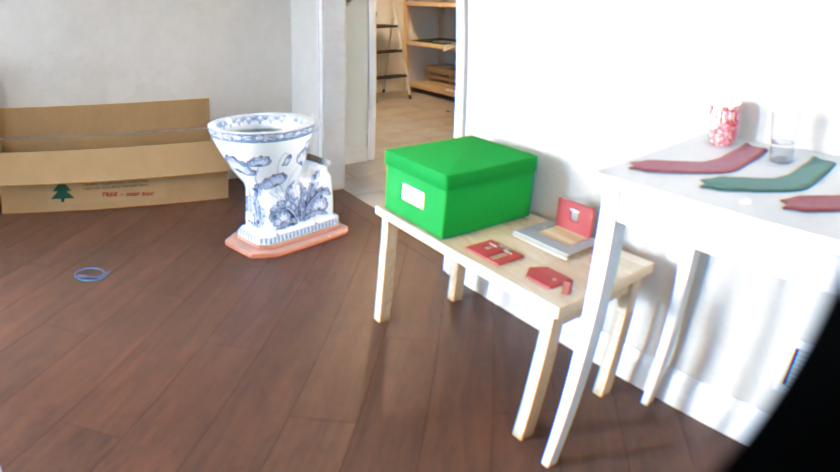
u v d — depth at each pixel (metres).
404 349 1.759
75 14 3.650
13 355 1.815
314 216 2.812
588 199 1.587
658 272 1.265
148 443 1.380
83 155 3.299
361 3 4.029
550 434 1.156
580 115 1.653
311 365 1.737
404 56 6.673
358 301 2.142
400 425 1.362
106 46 3.690
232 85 3.853
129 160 3.337
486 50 2.126
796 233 0.558
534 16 1.872
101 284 2.397
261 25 3.886
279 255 2.632
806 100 0.862
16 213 3.232
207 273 2.493
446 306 2.002
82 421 1.474
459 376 1.544
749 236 0.673
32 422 1.453
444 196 1.657
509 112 1.993
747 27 1.055
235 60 3.855
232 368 1.756
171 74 3.773
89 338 1.957
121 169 3.314
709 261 1.093
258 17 3.882
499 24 2.052
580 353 1.031
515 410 1.307
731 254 0.705
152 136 3.724
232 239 2.804
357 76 4.031
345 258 2.550
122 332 2.005
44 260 2.625
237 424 1.457
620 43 1.498
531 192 1.726
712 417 0.906
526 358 1.553
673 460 0.854
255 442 1.369
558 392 1.329
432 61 6.772
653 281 1.276
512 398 1.367
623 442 1.011
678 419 0.997
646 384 1.186
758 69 1.017
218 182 3.467
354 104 4.031
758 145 0.968
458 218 1.663
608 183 1.014
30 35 3.597
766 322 0.851
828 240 0.488
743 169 0.863
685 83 1.255
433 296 2.096
